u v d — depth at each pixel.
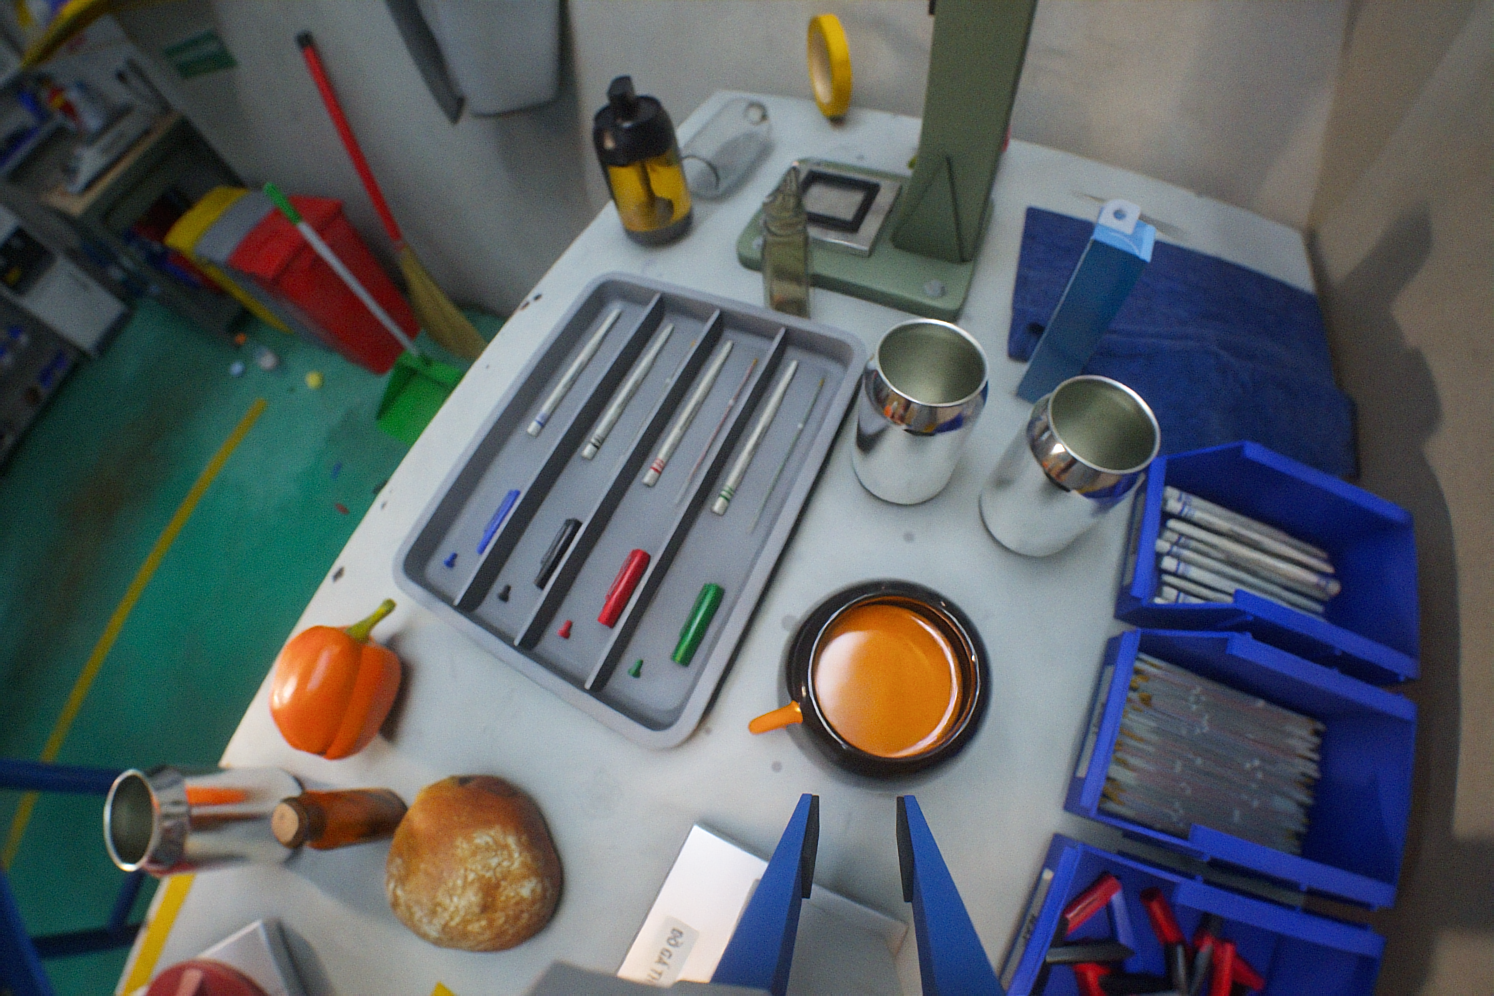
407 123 0.961
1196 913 0.209
